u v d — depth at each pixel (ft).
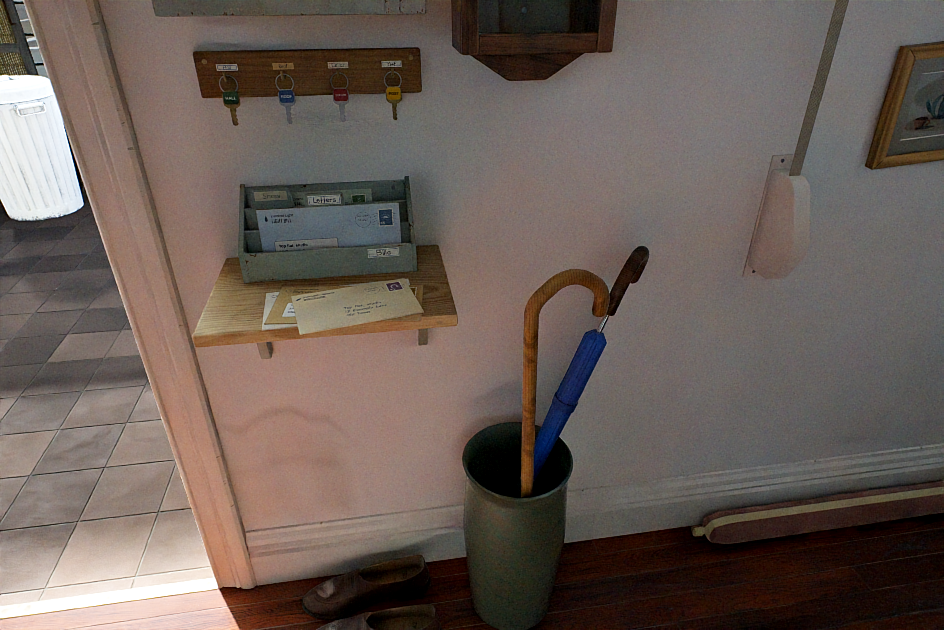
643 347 4.297
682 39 3.279
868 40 3.451
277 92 3.040
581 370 3.786
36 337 7.827
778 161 3.725
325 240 3.230
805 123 3.473
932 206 4.097
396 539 4.761
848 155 3.798
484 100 3.270
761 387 4.684
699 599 4.676
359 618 4.309
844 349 4.627
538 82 3.269
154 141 3.103
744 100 3.508
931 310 4.572
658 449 4.841
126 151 3.023
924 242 4.239
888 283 4.372
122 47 2.875
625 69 3.310
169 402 3.836
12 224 11.075
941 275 4.416
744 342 4.428
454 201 3.527
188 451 4.045
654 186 3.687
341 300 2.994
